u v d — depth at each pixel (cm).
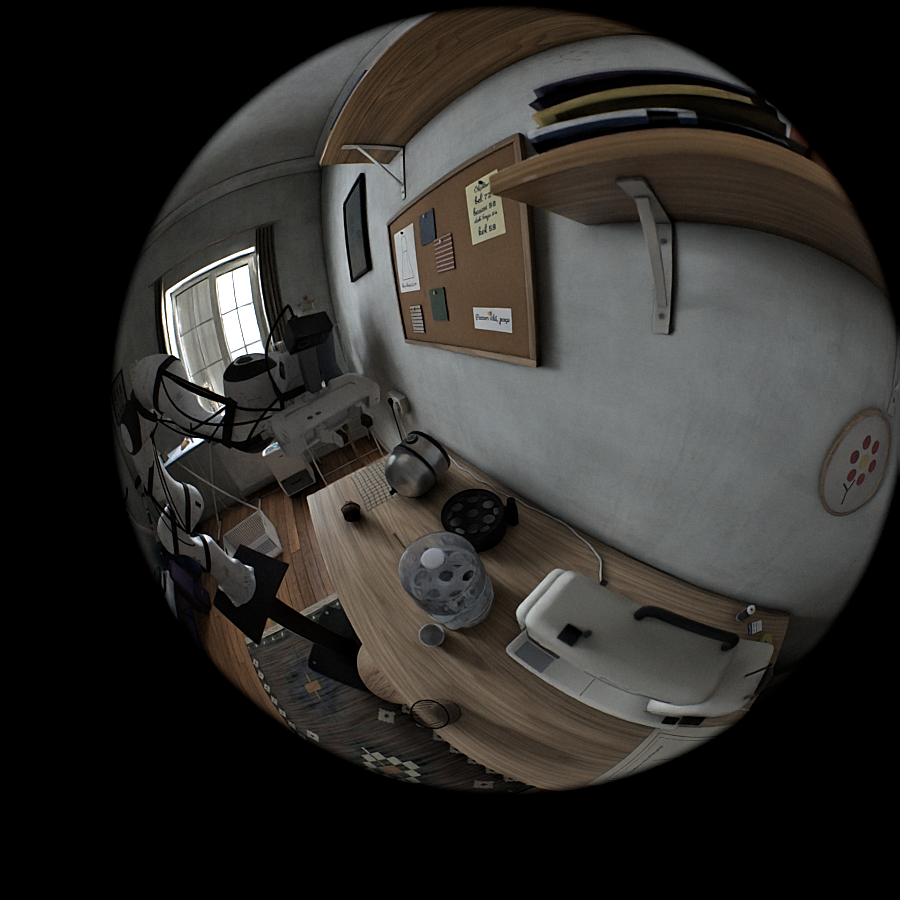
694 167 8.4
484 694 23.5
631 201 18.3
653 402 34.7
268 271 127.7
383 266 82.1
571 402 46.4
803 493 17.8
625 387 37.3
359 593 42.4
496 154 31.9
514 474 71.0
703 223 19.5
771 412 21.3
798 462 18.6
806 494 17.3
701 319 25.3
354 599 40.6
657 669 11.5
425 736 26.8
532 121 25.0
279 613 38.6
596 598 21.5
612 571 46.6
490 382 61.9
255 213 95.9
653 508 41.0
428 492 76.0
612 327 35.0
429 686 24.2
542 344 45.9
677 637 14.2
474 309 53.5
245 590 29.6
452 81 21.2
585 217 26.1
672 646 13.4
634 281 29.7
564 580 24.5
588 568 48.6
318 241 156.8
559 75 15.6
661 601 36.4
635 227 26.0
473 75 20.0
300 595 83.6
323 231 152.2
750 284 18.6
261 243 112.0
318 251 160.7
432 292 62.2
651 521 42.2
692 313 25.8
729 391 25.5
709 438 29.6
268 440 31.7
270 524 119.4
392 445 187.4
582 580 24.1
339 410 32.3
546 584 25.4
